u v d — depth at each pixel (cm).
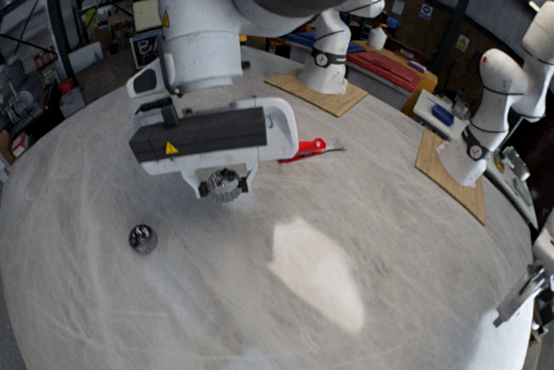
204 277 26.9
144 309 22.5
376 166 44.3
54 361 11.7
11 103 94.6
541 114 16.3
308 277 28.3
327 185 39.3
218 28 15.0
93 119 48.2
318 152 44.1
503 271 27.4
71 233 26.8
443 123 93.8
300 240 31.9
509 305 11.2
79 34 540.5
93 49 326.1
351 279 28.3
